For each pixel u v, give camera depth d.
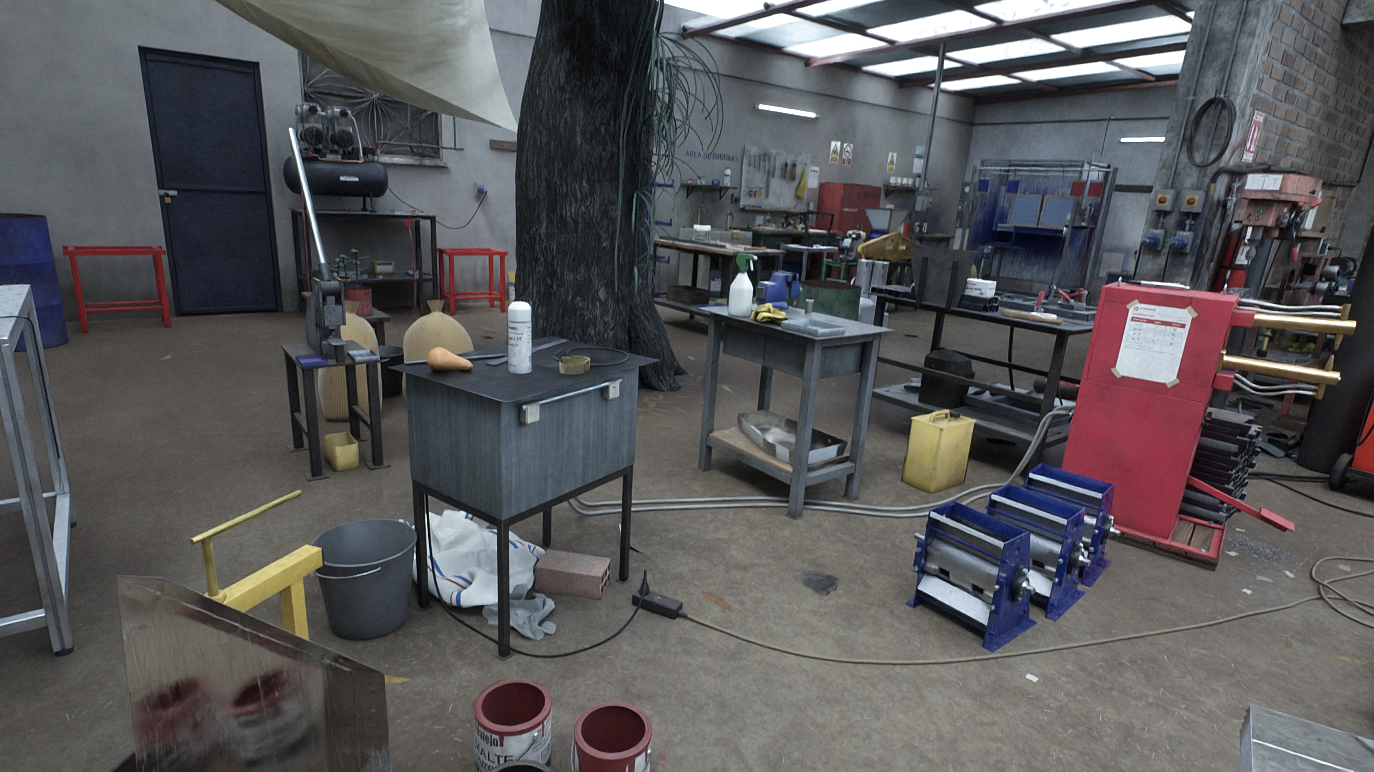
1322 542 3.120
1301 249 5.952
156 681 1.049
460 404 1.906
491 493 1.903
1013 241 12.183
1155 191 4.615
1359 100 5.881
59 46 5.251
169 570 2.359
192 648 1.113
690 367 5.496
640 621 2.243
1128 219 10.765
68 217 5.524
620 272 4.346
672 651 2.107
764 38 8.889
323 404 3.802
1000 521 2.279
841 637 2.226
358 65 3.975
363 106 6.603
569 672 1.989
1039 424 3.441
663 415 4.287
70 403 3.860
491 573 2.358
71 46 5.290
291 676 1.334
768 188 9.832
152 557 2.429
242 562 2.433
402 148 6.932
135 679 1.016
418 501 2.129
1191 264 4.509
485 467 1.896
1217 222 4.547
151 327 5.687
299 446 3.428
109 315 5.832
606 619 2.242
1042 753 1.801
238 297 6.409
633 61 3.784
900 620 2.337
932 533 2.360
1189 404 2.780
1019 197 11.781
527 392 1.842
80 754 1.617
